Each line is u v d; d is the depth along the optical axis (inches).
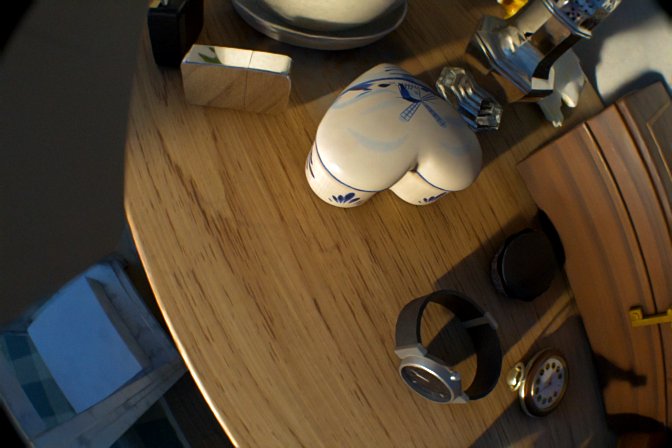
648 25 8.64
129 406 12.71
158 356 28.65
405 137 6.03
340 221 7.35
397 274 7.41
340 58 8.49
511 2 8.98
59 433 5.98
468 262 7.99
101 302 25.45
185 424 32.39
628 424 7.09
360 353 6.76
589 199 7.17
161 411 31.79
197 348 5.92
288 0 6.59
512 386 7.28
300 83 7.95
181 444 31.36
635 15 9.00
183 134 6.85
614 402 7.68
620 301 7.04
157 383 18.93
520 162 8.83
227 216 6.72
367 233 7.45
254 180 7.05
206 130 7.01
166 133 6.74
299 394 6.22
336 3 6.51
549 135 10.27
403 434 6.53
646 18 8.52
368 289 7.15
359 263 7.24
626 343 7.04
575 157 7.11
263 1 7.07
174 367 25.64
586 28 5.22
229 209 6.76
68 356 22.37
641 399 6.57
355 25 7.90
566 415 7.82
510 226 8.65
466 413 7.03
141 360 25.79
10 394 4.91
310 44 7.89
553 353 7.70
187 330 5.95
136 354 25.64
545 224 8.84
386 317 7.10
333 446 6.09
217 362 5.96
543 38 5.91
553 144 7.57
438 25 10.09
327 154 5.96
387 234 7.57
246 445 5.64
